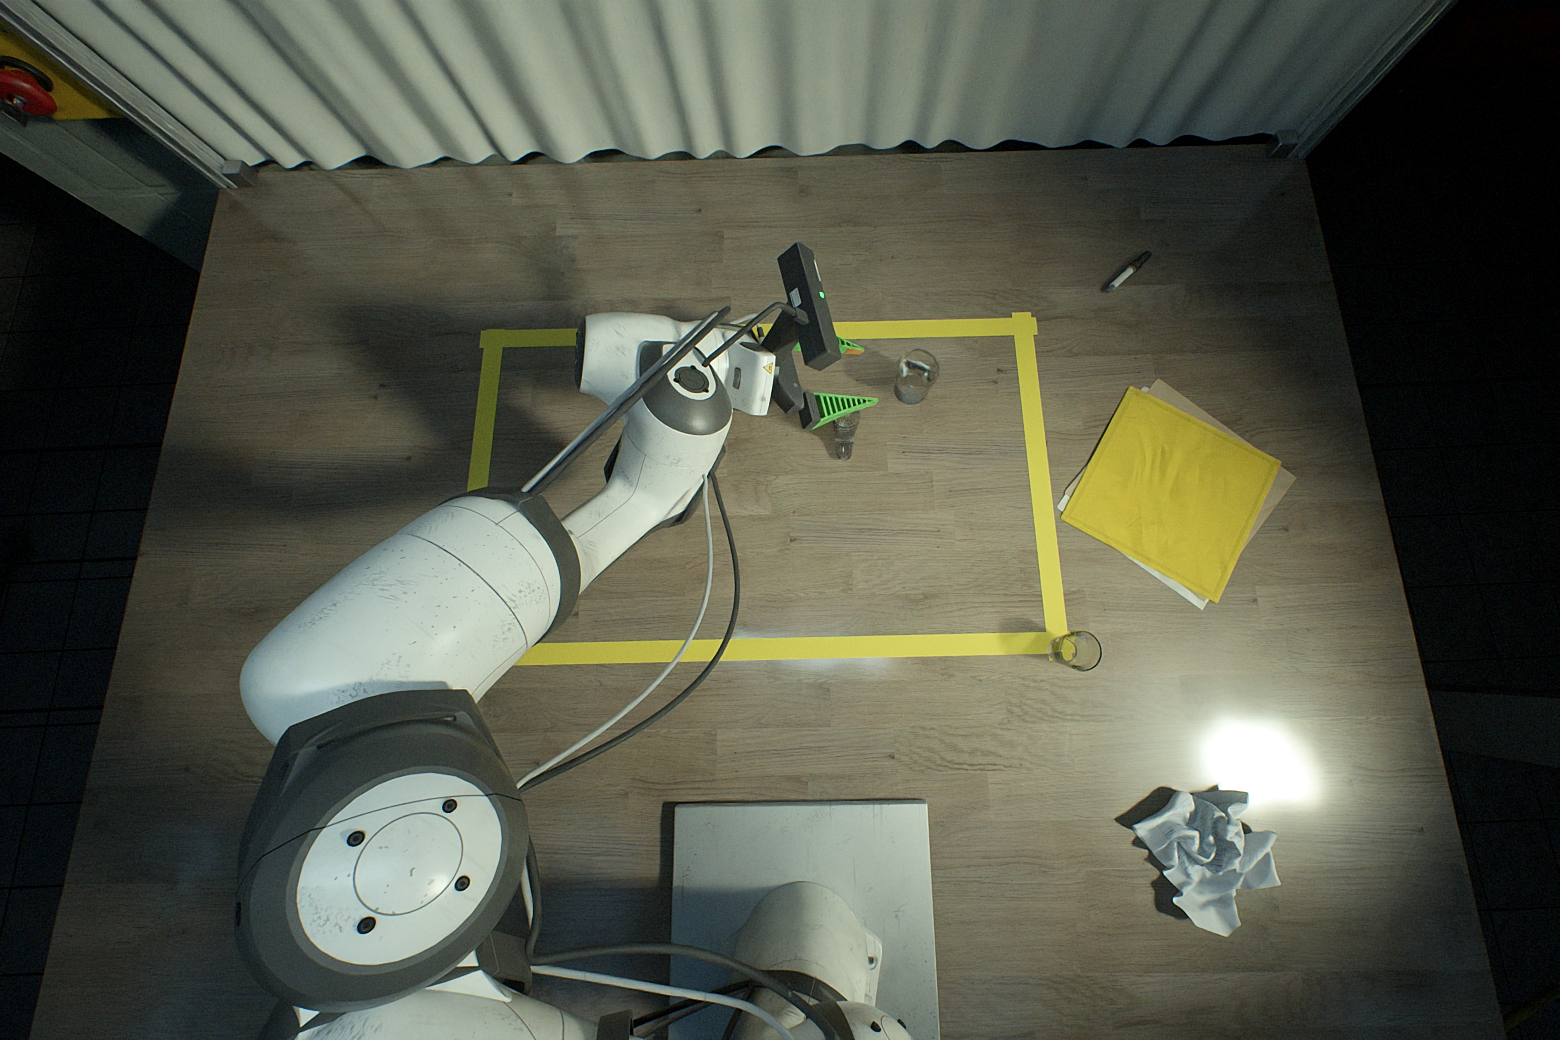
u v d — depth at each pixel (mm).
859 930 650
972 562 769
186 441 820
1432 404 1625
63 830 1447
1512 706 1005
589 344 513
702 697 738
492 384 831
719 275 863
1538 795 1416
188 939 689
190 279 1766
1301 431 799
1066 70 790
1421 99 1836
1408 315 1682
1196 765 713
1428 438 1605
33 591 1573
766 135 890
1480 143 1799
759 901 674
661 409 492
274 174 911
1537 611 1505
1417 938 671
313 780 230
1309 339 828
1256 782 708
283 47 738
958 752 720
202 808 719
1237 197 877
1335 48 773
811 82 790
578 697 740
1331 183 1777
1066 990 665
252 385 837
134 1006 676
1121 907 682
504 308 856
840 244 870
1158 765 713
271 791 245
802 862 682
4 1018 1363
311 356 845
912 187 889
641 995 670
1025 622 751
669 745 727
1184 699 729
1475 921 673
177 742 736
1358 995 660
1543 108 1822
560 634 757
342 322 856
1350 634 742
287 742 247
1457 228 1739
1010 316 842
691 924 670
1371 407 1626
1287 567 761
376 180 906
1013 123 877
